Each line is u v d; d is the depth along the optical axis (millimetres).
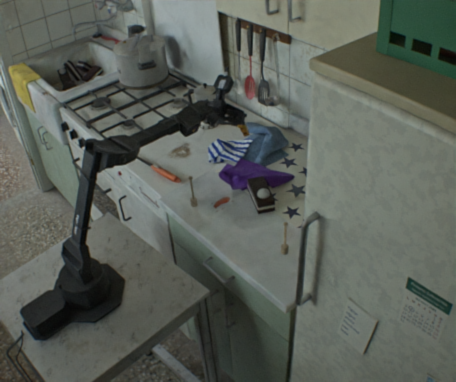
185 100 1927
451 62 686
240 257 1269
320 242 913
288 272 1218
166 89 2017
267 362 1445
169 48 2120
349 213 808
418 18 646
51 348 1144
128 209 1851
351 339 963
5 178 3120
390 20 682
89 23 2281
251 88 1793
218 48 1826
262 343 1406
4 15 2296
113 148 1127
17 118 2630
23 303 1261
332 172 797
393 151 670
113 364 1105
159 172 1591
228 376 1925
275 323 1273
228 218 1391
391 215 729
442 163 608
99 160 1100
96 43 2560
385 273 799
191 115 1269
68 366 1102
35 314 1165
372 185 735
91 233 1472
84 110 2007
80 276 1179
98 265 1254
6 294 1288
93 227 1493
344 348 1014
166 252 1720
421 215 678
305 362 1196
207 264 1459
